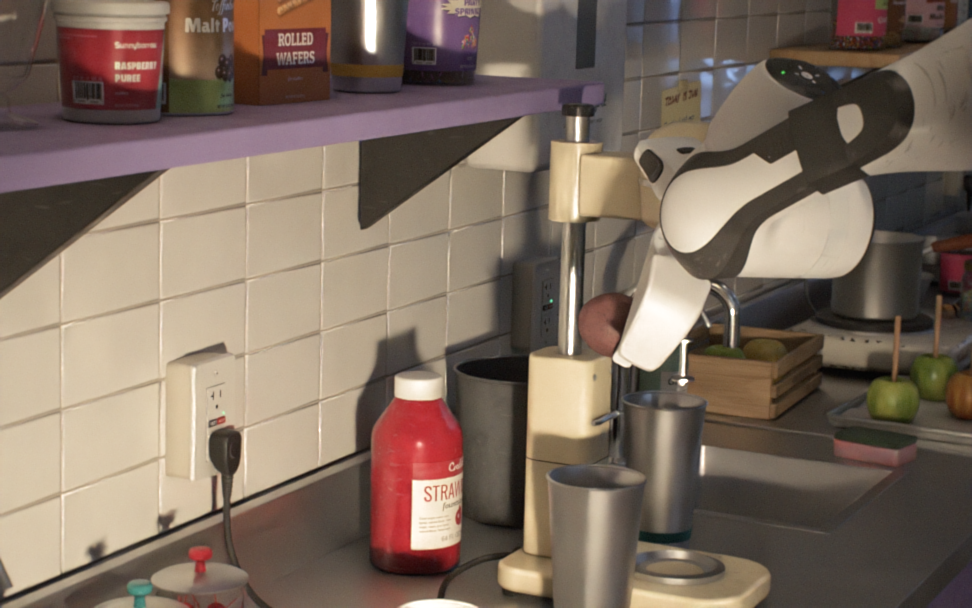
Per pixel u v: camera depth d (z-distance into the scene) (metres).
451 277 2.648
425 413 2.278
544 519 2.245
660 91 3.227
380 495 2.292
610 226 3.101
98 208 1.722
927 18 3.954
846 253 1.709
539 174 2.858
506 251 2.787
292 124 1.763
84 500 2.001
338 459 2.434
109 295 2.003
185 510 2.157
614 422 2.772
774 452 2.885
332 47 2.093
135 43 1.672
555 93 2.236
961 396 3.086
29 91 1.869
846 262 1.717
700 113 3.384
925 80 1.531
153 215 2.055
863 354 3.376
